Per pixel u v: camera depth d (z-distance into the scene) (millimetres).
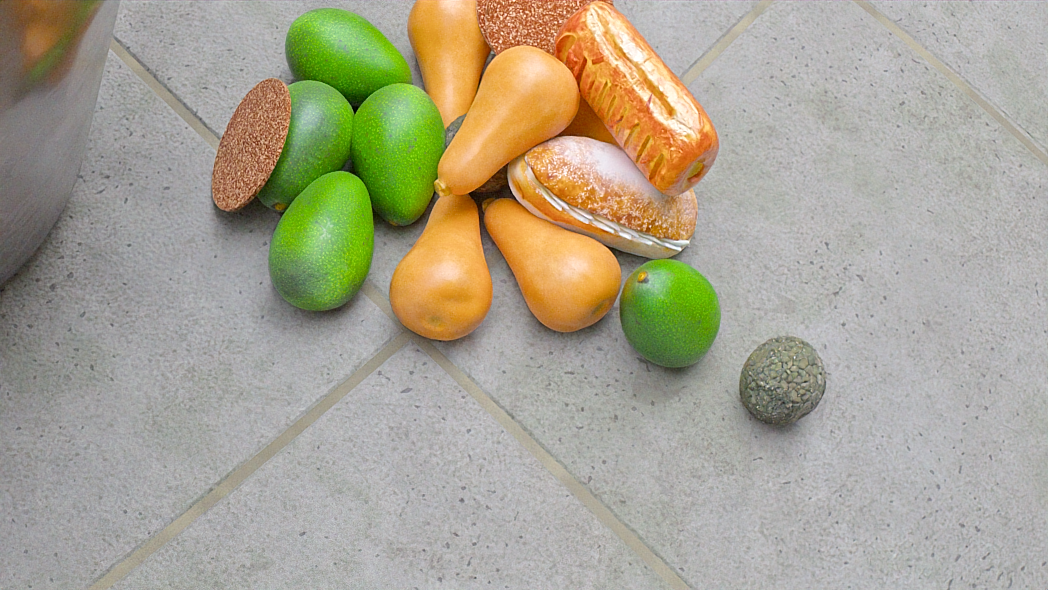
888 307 839
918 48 970
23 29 600
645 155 801
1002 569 711
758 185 907
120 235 920
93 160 957
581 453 802
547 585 753
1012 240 858
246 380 850
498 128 835
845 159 913
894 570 726
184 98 985
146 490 809
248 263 901
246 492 804
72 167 849
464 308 814
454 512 787
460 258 822
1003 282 838
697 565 749
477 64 941
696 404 814
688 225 855
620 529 771
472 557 768
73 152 820
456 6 936
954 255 857
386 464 809
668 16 1002
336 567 771
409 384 840
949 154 908
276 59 1000
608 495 783
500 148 837
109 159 957
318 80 934
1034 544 716
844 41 977
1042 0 990
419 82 980
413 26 953
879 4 997
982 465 758
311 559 776
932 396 795
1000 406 782
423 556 771
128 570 780
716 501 773
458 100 928
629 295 781
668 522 768
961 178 894
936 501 749
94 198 939
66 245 917
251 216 922
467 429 819
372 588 762
